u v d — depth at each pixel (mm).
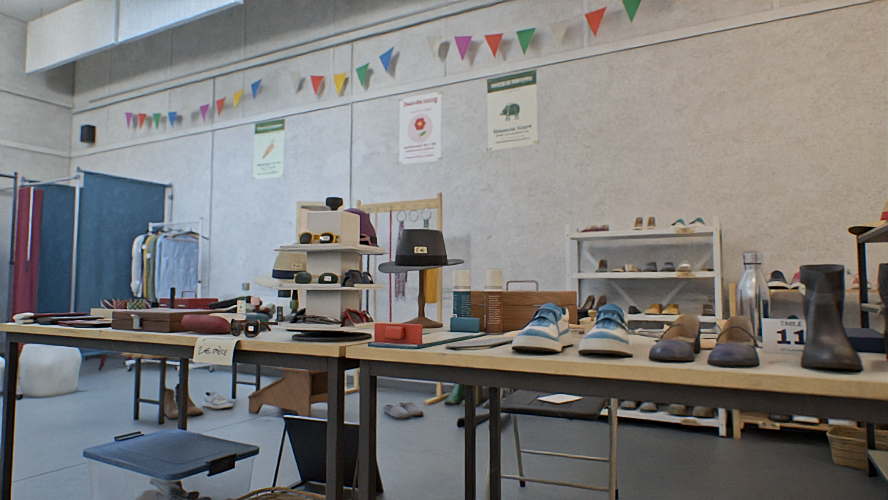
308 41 5572
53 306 6309
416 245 1873
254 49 5955
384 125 5080
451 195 4705
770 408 907
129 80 7005
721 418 3309
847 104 3419
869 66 3377
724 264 3690
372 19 5217
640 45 4018
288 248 1440
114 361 6618
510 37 4529
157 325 1701
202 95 6317
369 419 1283
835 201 3419
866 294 2693
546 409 2002
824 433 3369
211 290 6057
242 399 4400
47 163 7298
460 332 1612
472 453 1945
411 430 3457
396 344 1276
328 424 1337
